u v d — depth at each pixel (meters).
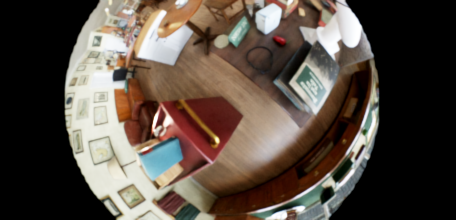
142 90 2.193
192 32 1.348
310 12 0.184
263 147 1.098
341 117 0.513
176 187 1.235
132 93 1.792
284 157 0.983
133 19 1.806
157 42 0.974
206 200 1.291
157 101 1.843
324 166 0.379
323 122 0.738
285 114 0.974
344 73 0.467
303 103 0.237
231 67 1.176
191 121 0.423
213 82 1.285
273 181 0.937
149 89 1.982
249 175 1.192
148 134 1.227
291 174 0.771
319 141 0.747
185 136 0.331
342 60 0.342
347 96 0.442
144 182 0.847
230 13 1.081
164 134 0.448
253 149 1.150
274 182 0.900
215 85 1.277
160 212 0.482
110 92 1.401
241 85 1.151
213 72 1.273
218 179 1.424
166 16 0.633
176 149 0.379
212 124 0.520
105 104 1.085
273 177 1.040
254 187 1.158
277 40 0.310
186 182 1.492
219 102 0.899
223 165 1.346
